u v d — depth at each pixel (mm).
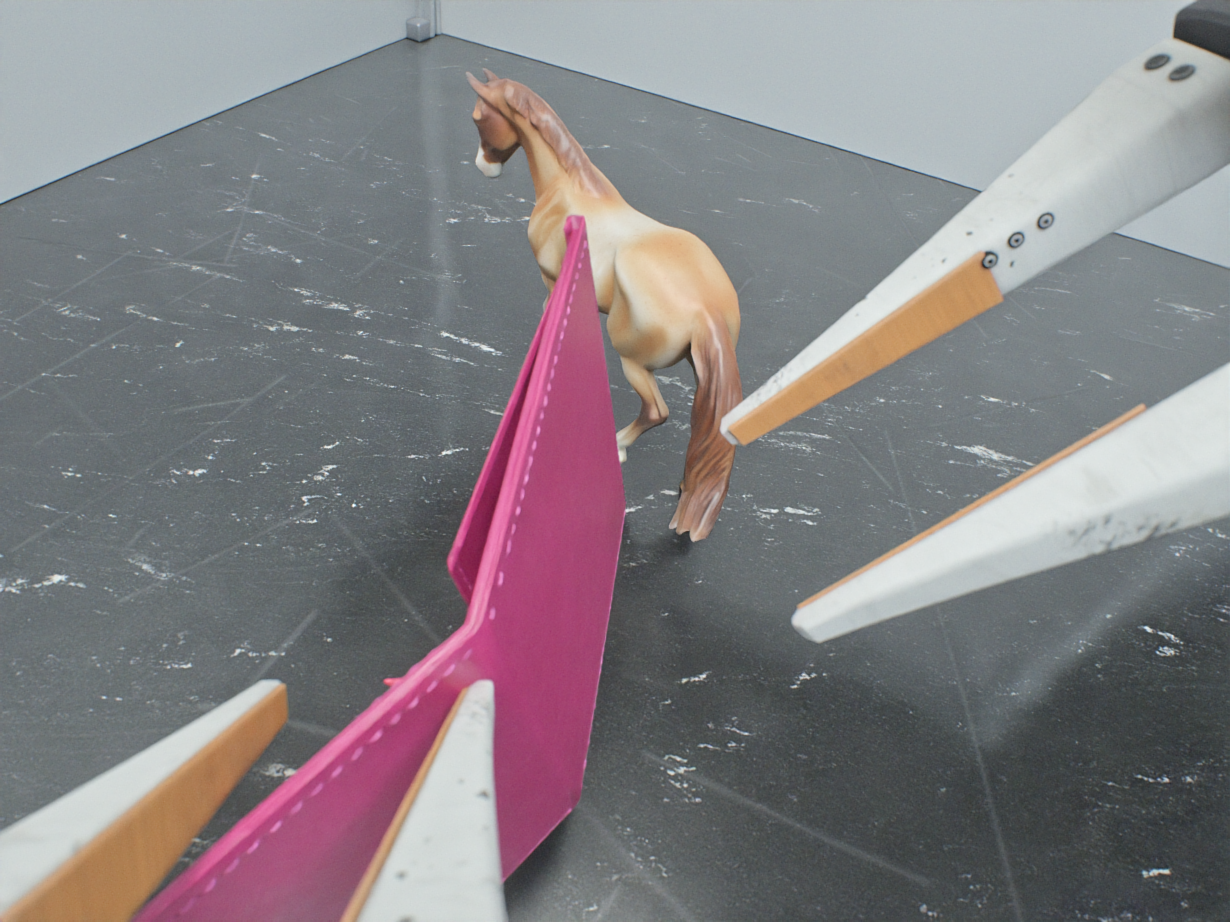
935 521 405
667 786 291
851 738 313
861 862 279
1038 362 522
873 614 138
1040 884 280
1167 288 621
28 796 262
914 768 307
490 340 470
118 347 428
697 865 272
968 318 170
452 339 467
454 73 768
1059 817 299
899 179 708
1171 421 116
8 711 281
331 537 354
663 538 376
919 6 643
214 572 334
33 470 361
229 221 532
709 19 721
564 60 807
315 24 706
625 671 323
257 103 671
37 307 445
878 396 475
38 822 87
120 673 297
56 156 539
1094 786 309
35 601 314
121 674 297
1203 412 113
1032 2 608
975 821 294
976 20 631
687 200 629
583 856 270
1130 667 353
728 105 763
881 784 301
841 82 706
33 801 261
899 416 463
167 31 578
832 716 319
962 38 644
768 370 480
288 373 429
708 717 313
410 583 342
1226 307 611
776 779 297
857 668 337
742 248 584
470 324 479
